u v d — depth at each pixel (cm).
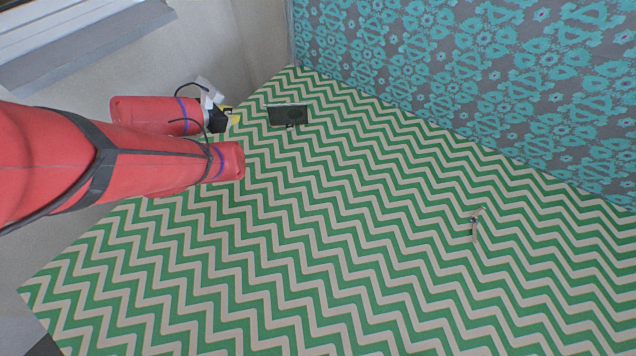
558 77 65.1
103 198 21.9
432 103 92.5
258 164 88.1
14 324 114.2
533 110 74.3
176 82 120.7
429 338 61.1
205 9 114.5
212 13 118.3
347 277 68.4
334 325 62.4
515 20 61.8
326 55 105.2
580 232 75.7
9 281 103.2
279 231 75.2
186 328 61.9
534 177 86.0
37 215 16.0
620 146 68.3
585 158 75.7
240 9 122.6
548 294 66.5
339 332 61.6
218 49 131.2
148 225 75.9
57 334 61.0
